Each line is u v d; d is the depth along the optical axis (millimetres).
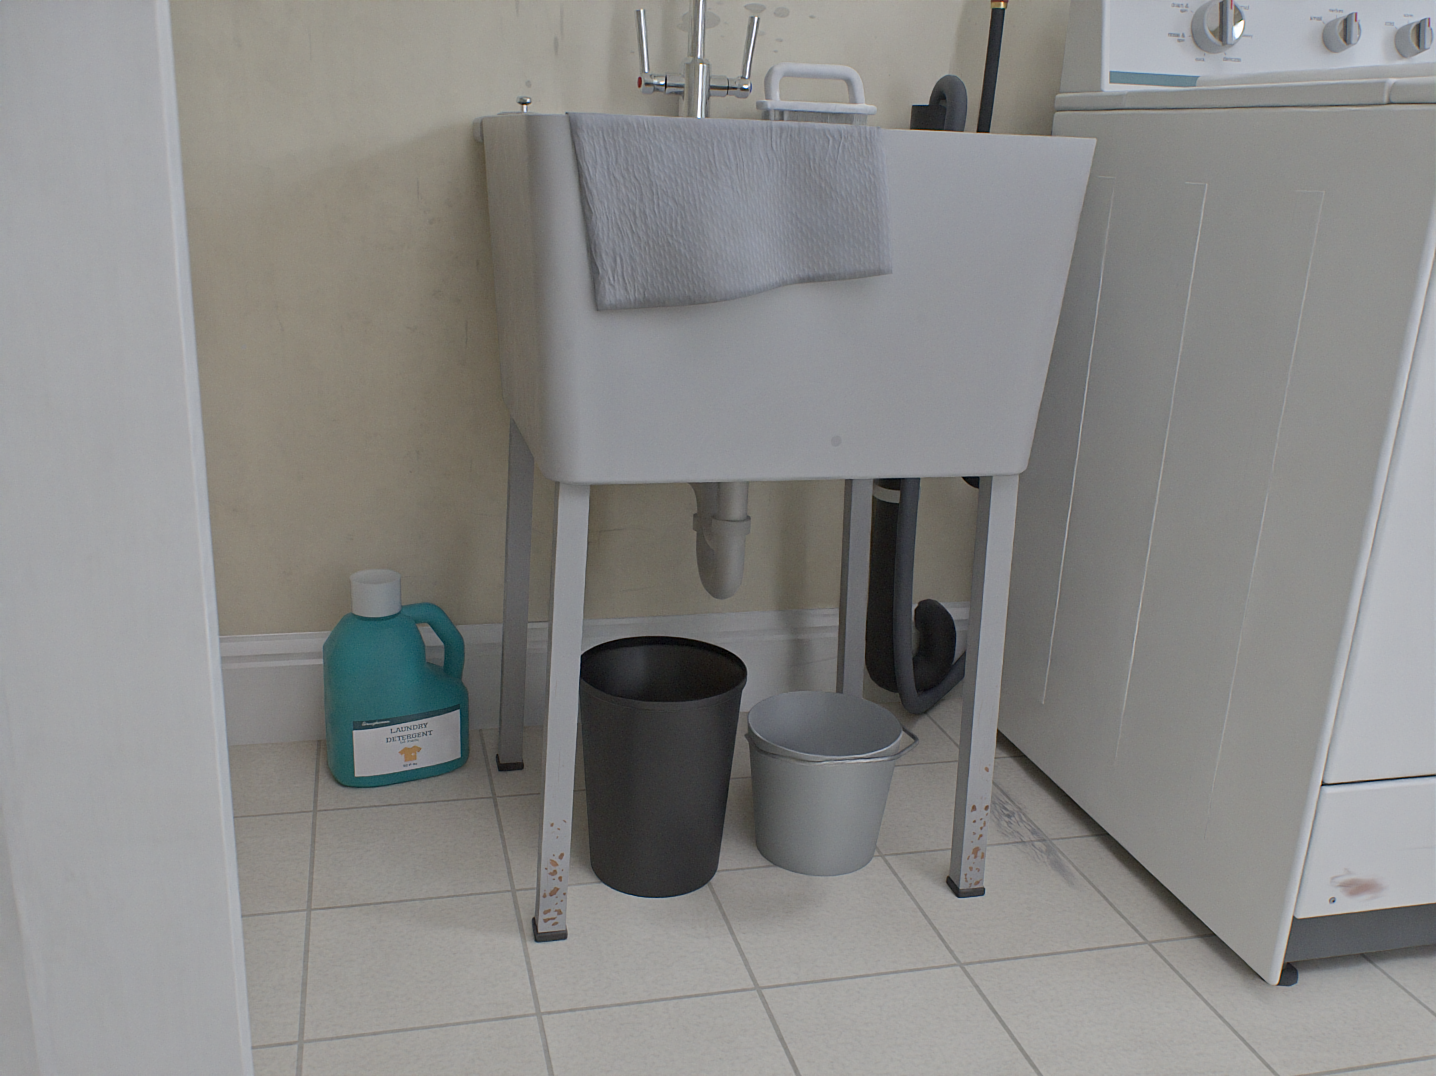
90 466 691
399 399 1766
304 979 1347
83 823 752
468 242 1723
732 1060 1255
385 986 1342
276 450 1749
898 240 1241
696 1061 1252
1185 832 1491
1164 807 1529
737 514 1562
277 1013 1294
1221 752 1422
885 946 1444
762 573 1976
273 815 1663
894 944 1449
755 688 2015
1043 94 1844
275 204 1653
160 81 640
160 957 788
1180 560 1481
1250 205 1342
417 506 1818
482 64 1658
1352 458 1216
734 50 1726
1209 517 1427
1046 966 1421
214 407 1713
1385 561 1218
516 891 1519
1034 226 1268
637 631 1942
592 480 1259
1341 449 1230
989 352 1307
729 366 1249
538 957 1399
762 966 1400
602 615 1936
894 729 1613
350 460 1776
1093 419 1648
